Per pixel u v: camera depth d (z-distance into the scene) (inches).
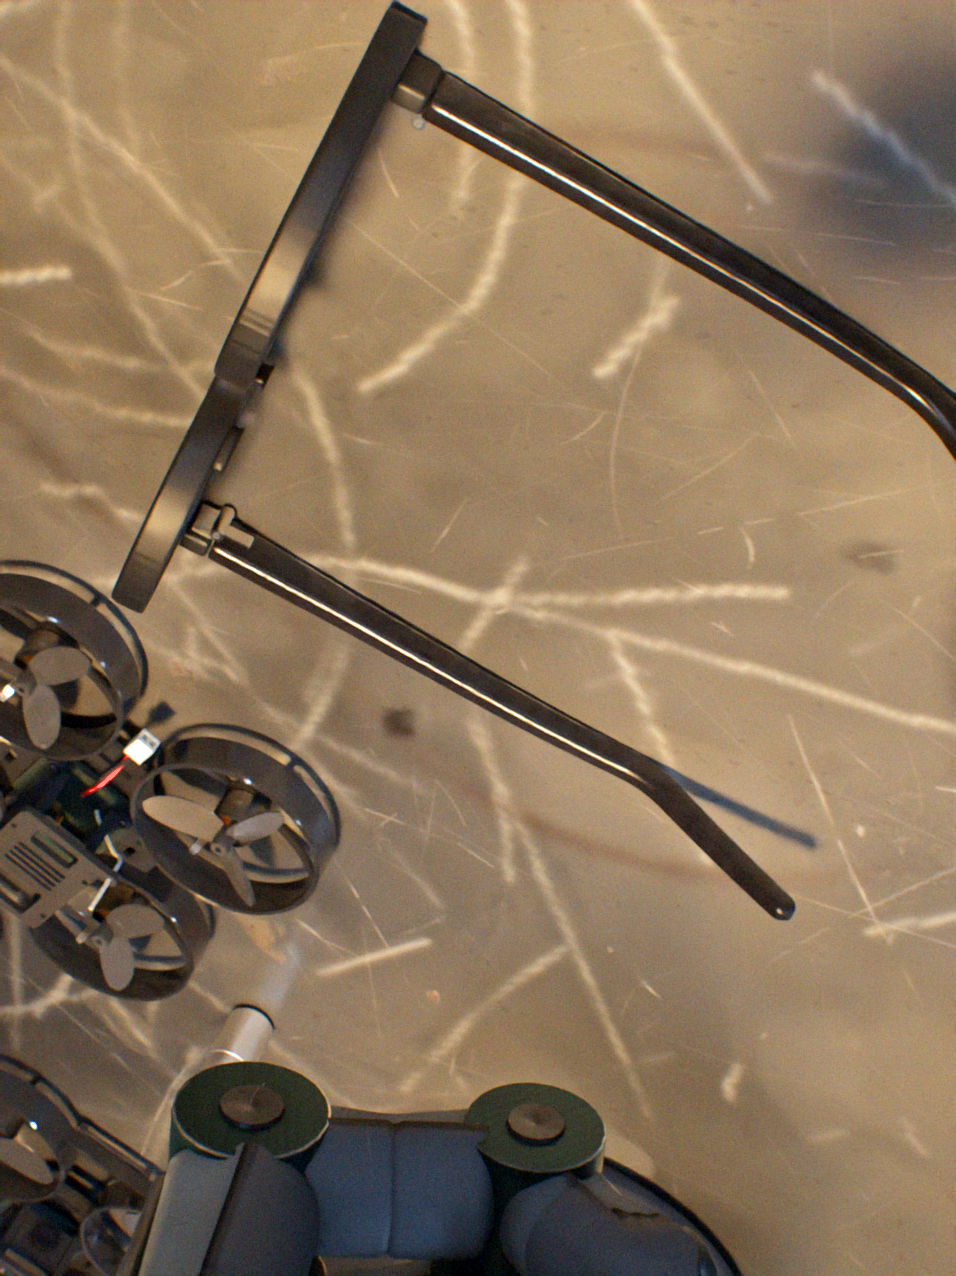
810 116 17.24
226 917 25.00
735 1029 23.46
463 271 19.06
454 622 21.40
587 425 19.58
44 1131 27.57
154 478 21.53
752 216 17.89
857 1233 24.76
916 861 21.32
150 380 20.84
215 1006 26.00
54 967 26.53
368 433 20.39
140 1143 28.09
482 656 21.54
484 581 20.98
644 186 18.04
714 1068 23.92
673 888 22.54
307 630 22.06
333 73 18.34
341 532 21.18
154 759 23.42
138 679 22.85
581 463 19.84
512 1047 24.76
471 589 21.09
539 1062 24.76
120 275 20.23
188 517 21.07
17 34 19.08
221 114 18.90
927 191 17.30
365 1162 10.50
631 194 17.96
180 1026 26.43
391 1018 25.12
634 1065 24.29
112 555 22.30
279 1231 10.07
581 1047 24.40
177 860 24.02
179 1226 10.04
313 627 22.01
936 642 19.76
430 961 24.35
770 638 20.31
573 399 19.47
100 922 24.90
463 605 21.24
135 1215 28.01
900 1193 24.15
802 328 18.02
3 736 23.49
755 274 17.98
